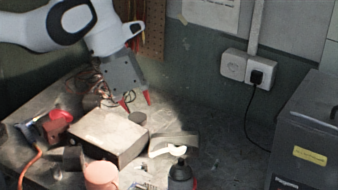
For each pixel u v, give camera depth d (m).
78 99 1.508
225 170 1.370
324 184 1.152
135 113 1.464
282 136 1.111
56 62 1.747
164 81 1.608
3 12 0.782
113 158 1.253
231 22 1.382
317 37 1.320
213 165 1.377
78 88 1.526
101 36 0.874
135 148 1.313
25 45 0.841
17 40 0.823
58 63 1.746
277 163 1.165
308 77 1.243
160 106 1.556
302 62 1.383
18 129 1.318
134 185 1.245
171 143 1.354
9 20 0.793
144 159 1.342
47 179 1.204
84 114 1.430
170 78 1.591
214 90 1.555
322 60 1.353
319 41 1.325
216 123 1.537
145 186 1.223
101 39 0.877
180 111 1.553
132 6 1.421
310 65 1.379
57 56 1.726
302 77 1.413
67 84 1.547
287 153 1.136
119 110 1.500
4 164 1.210
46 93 1.502
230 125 1.541
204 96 1.585
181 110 1.559
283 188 1.204
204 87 1.562
